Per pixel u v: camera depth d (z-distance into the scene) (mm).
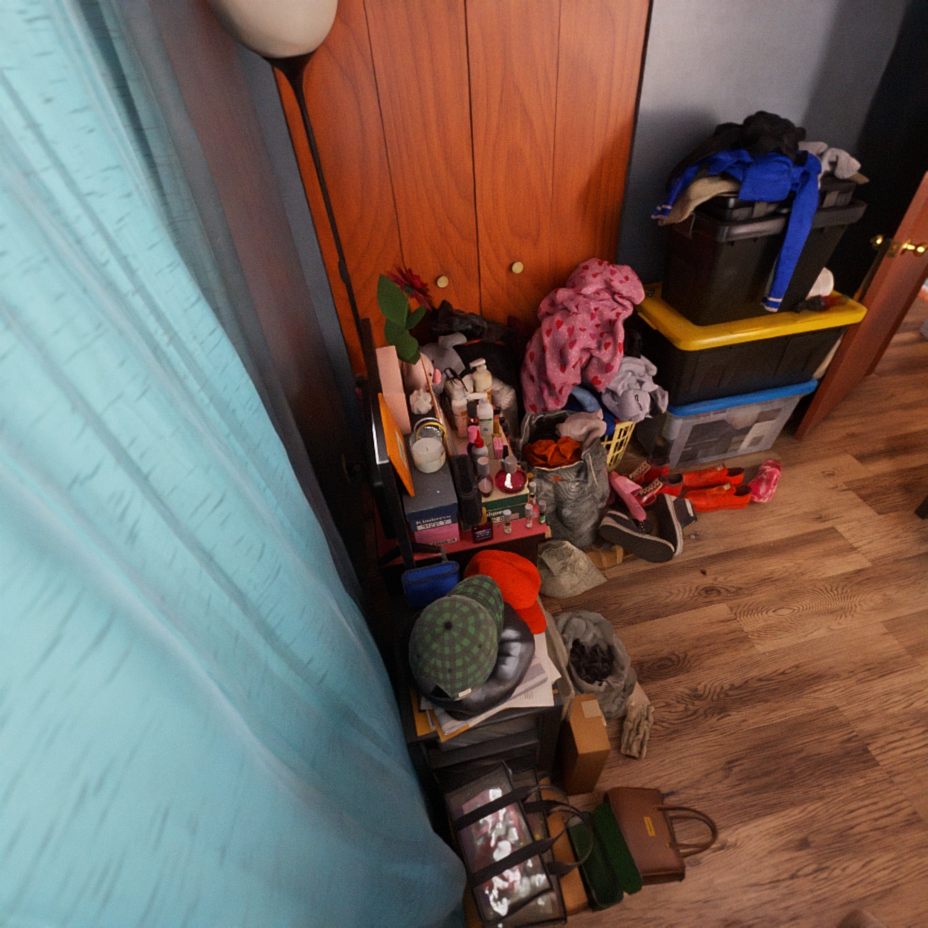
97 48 392
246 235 1086
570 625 1476
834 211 1558
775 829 1282
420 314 1220
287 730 362
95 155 281
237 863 240
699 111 1751
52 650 152
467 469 1190
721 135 1609
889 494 2092
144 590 232
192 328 352
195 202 518
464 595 1014
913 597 1735
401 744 792
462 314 1930
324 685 430
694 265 1732
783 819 1296
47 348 209
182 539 277
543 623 1075
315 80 1491
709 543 1974
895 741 1409
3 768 133
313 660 408
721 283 1691
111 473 226
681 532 1925
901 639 1627
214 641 288
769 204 1544
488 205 1836
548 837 1053
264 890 263
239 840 245
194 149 497
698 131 1795
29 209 212
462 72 1553
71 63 269
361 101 1549
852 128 1902
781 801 1326
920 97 1875
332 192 1701
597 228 1981
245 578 331
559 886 991
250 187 1217
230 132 1119
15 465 173
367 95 1542
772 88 1749
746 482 2204
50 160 250
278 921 273
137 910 175
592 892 1121
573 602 1823
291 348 1341
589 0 1498
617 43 1585
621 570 1911
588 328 1797
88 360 229
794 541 1950
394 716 776
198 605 279
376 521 1371
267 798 279
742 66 1684
